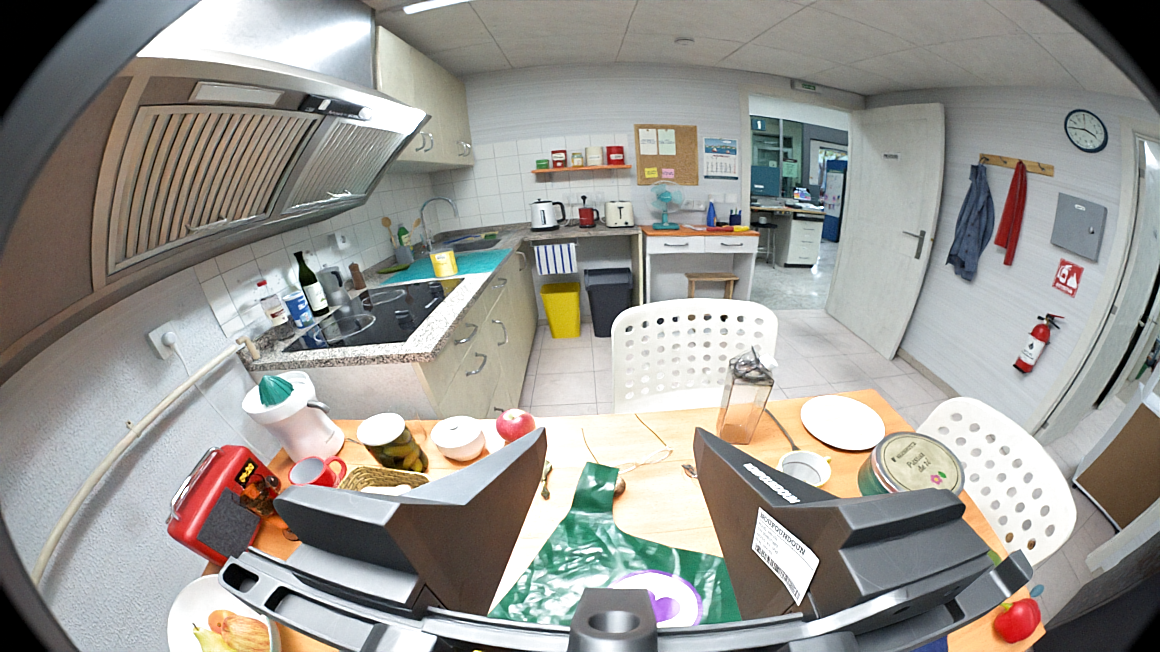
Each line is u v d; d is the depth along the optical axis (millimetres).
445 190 2109
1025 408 982
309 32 385
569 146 1968
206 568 313
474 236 2004
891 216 1733
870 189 1851
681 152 1990
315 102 408
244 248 722
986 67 437
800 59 1190
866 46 780
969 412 494
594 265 2506
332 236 1122
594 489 526
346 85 521
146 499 337
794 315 2744
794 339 2368
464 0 627
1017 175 733
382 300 1083
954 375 1537
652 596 366
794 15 688
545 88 1705
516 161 2017
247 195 478
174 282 497
